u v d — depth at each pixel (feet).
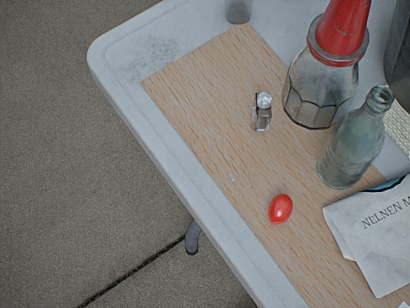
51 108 5.468
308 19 2.953
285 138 2.700
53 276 4.882
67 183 5.191
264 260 2.492
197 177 2.631
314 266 2.478
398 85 2.658
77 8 5.891
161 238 5.008
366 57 2.871
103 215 5.082
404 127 2.715
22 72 5.612
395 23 2.485
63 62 5.655
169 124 2.730
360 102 2.777
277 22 2.945
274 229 2.538
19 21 5.830
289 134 2.708
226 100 2.772
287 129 2.717
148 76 2.825
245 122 2.730
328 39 2.188
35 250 4.964
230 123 2.727
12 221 5.058
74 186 5.180
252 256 2.499
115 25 5.817
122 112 2.769
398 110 2.748
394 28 2.513
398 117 2.734
